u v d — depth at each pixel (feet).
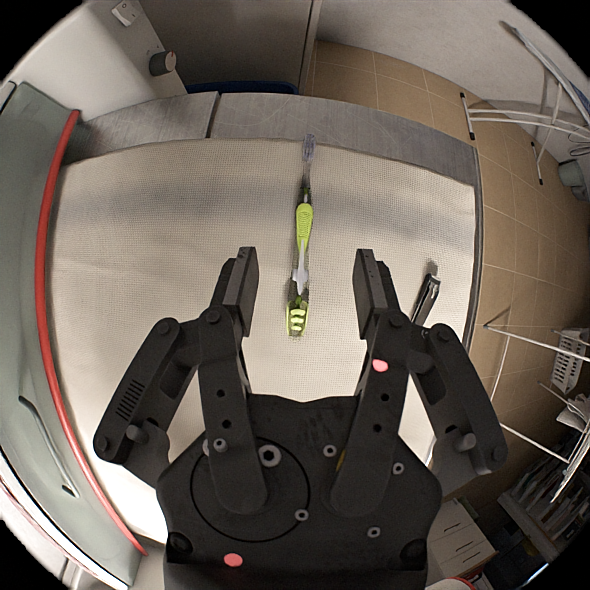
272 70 2.187
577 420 1.557
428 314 0.735
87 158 0.603
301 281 0.672
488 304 3.763
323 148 0.673
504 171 3.435
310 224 0.662
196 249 0.691
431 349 0.261
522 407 4.335
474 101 3.171
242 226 0.692
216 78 2.278
